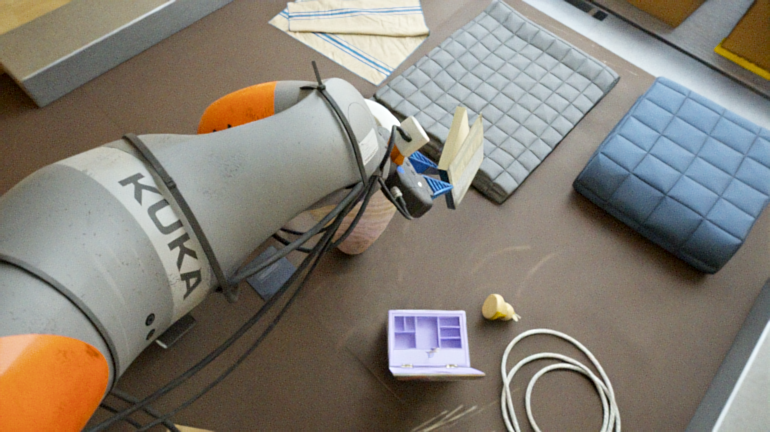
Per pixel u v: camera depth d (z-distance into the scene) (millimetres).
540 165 1282
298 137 382
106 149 325
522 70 1429
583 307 1090
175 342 1008
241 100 439
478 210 1203
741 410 898
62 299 243
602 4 1633
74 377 240
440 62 1409
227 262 354
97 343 255
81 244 264
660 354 1045
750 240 1199
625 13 1615
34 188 282
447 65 1408
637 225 1153
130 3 1370
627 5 1636
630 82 1453
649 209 1130
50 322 233
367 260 1121
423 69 1391
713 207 1100
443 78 1387
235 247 355
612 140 1182
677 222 1107
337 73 1412
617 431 956
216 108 446
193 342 1009
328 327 1039
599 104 1402
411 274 1109
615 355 1039
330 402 964
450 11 1574
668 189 1122
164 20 1404
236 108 436
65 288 245
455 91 1373
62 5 1353
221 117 438
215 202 336
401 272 1111
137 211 294
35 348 223
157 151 329
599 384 996
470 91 1377
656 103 1255
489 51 1459
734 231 1073
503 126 1318
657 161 1156
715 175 1149
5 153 1218
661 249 1174
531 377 1008
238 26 1490
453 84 1385
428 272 1114
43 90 1267
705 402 977
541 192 1239
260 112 430
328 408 959
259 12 1527
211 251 326
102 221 278
